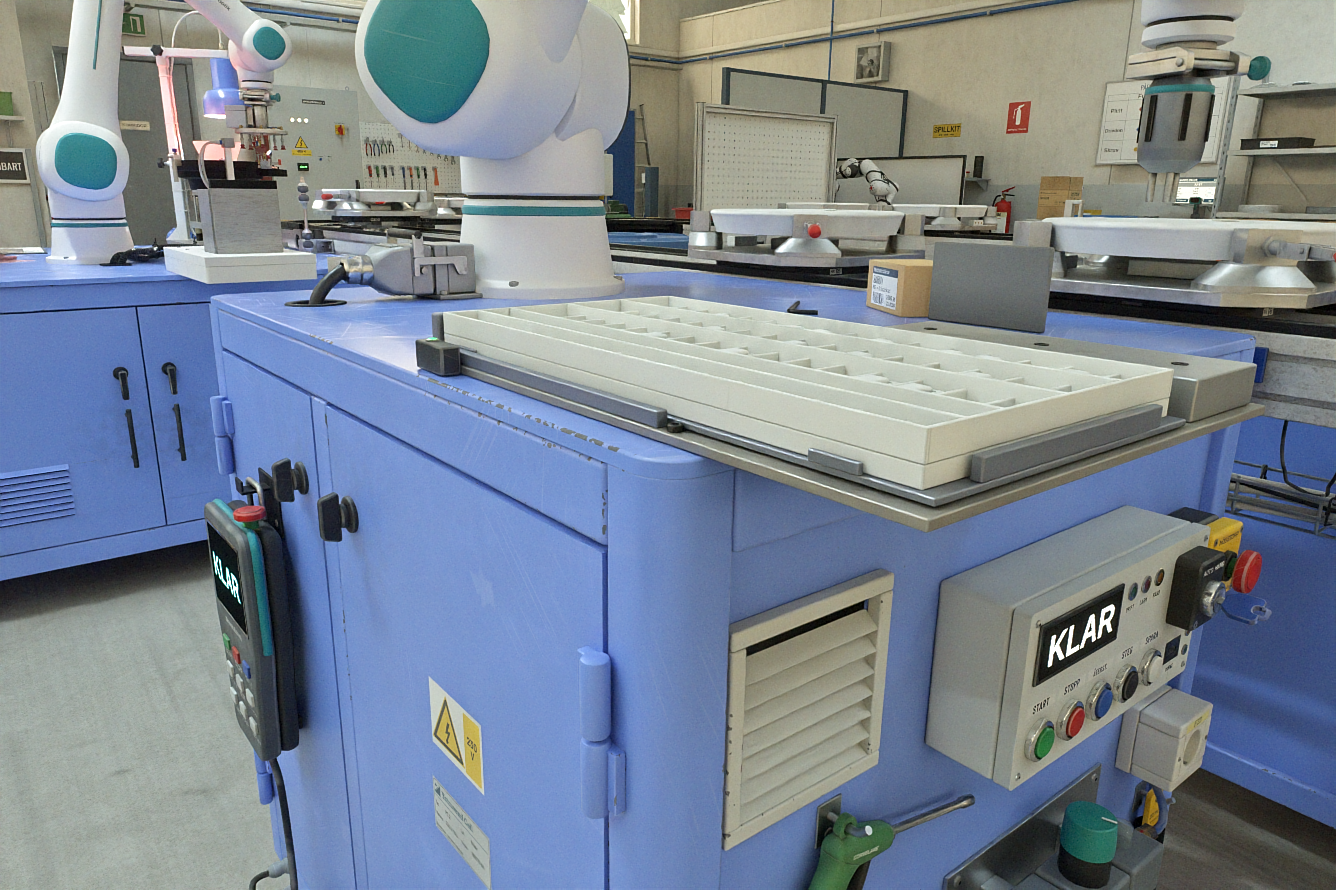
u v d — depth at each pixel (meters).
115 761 1.690
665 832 0.511
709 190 4.995
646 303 0.773
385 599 0.790
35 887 1.383
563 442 0.514
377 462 0.752
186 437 2.381
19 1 6.985
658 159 11.010
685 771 0.504
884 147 8.471
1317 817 1.434
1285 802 1.467
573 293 1.148
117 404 2.266
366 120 8.782
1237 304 0.952
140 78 7.538
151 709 1.860
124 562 2.590
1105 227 1.042
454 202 3.834
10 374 2.116
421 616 0.729
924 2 8.218
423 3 0.939
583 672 0.500
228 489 2.475
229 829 1.514
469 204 1.171
